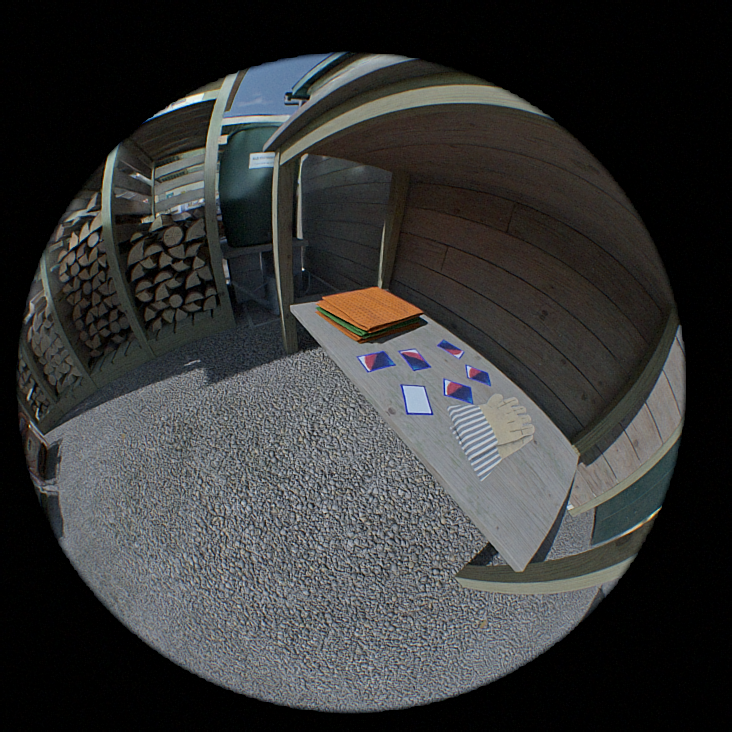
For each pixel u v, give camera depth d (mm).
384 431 606
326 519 414
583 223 140
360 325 504
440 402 415
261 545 342
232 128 843
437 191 460
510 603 188
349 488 476
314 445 552
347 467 516
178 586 182
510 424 345
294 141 207
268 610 221
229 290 1288
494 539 215
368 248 887
